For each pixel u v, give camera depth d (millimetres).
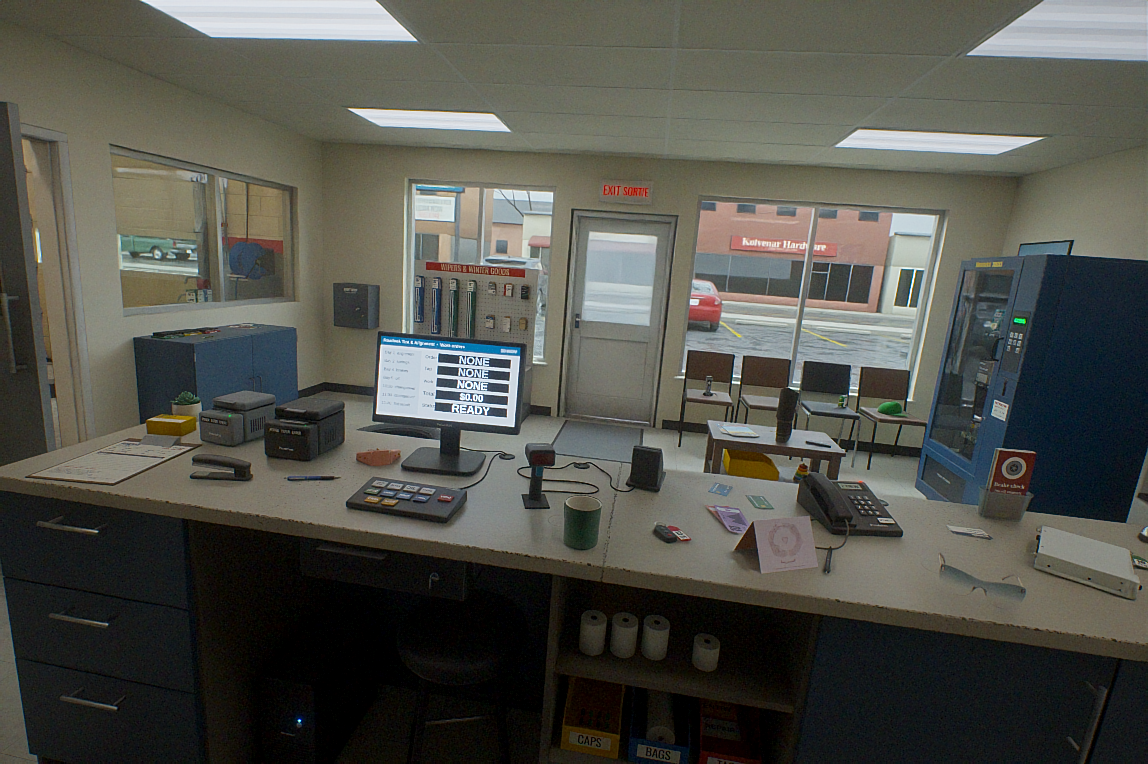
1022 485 1529
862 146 4118
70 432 3530
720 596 1131
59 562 1387
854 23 2215
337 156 5603
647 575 1146
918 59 2510
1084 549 1302
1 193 2276
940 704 1116
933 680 1109
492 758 1762
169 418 1736
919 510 1578
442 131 4727
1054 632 1046
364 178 5604
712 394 5136
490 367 1601
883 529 1389
